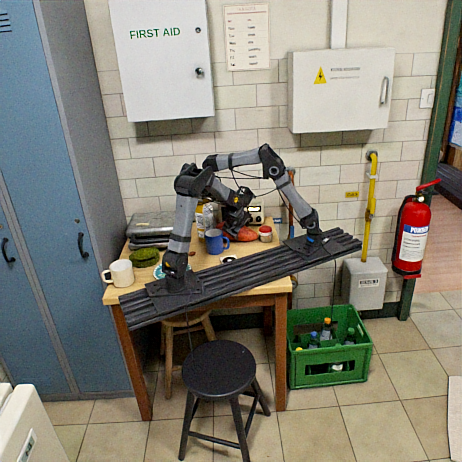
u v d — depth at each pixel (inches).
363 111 63.43
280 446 64.33
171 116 61.66
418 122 69.89
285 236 79.70
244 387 54.95
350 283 78.85
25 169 52.43
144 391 66.69
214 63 63.80
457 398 69.50
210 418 69.93
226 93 66.14
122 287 57.84
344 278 82.63
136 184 73.00
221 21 60.90
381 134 70.66
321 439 64.98
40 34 44.85
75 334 66.34
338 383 74.30
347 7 60.68
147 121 67.69
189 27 55.81
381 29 62.38
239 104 67.09
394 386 73.65
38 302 62.86
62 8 49.95
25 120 49.40
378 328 88.15
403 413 68.28
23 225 56.32
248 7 59.96
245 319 89.38
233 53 63.04
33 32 44.69
